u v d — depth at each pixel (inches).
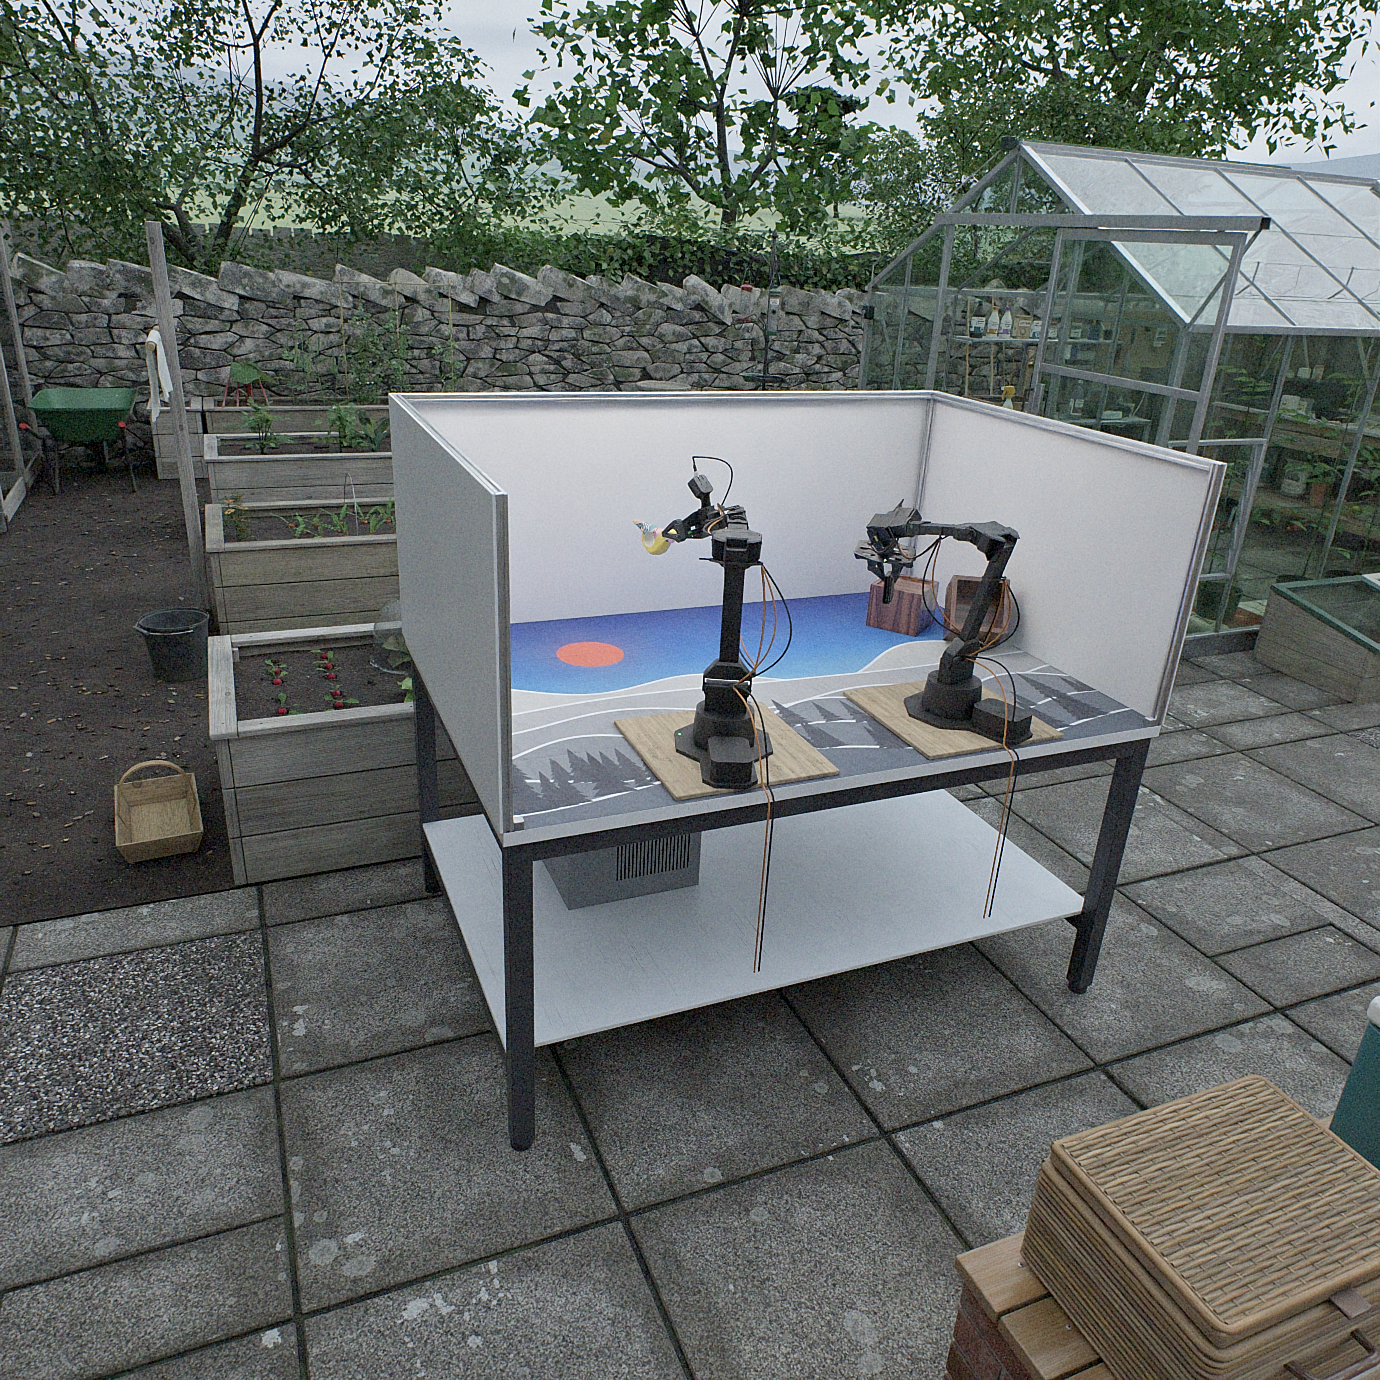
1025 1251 61.04
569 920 102.37
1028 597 113.88
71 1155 85.46
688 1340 73.91
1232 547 199.55
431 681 96.27
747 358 373.17
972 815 125.49
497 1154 87.78
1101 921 107.43
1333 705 188.55
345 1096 92.73
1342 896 130.68
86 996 102.57
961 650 94.29
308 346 317.51
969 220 218.02
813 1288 78.09
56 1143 86.47
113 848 126.40
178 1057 95.86
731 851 115.37
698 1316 75.60
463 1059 97.52
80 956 108.03
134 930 112.36
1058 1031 105.21
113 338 297.51
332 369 319.25
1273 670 202.56
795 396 117.46
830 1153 90.20
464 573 76.67
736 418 116.34
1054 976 113.32
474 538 72.13
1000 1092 97.19
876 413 123.01
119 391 296.09
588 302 344.07
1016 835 140.14
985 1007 107.98
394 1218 81.65
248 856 119.67
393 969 108.69
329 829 122.26
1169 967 115.78
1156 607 98.08
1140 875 132.59
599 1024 89.22
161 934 111.98
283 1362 71.00
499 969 95.11
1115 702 103.52
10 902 115.71
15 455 265.61
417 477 90.97
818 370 384.80
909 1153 90.22
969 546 122.09
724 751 83.47
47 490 279.02
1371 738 175.44
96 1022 99.39
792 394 117.03
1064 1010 108.30
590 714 94.65
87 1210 80.89
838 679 105.25
